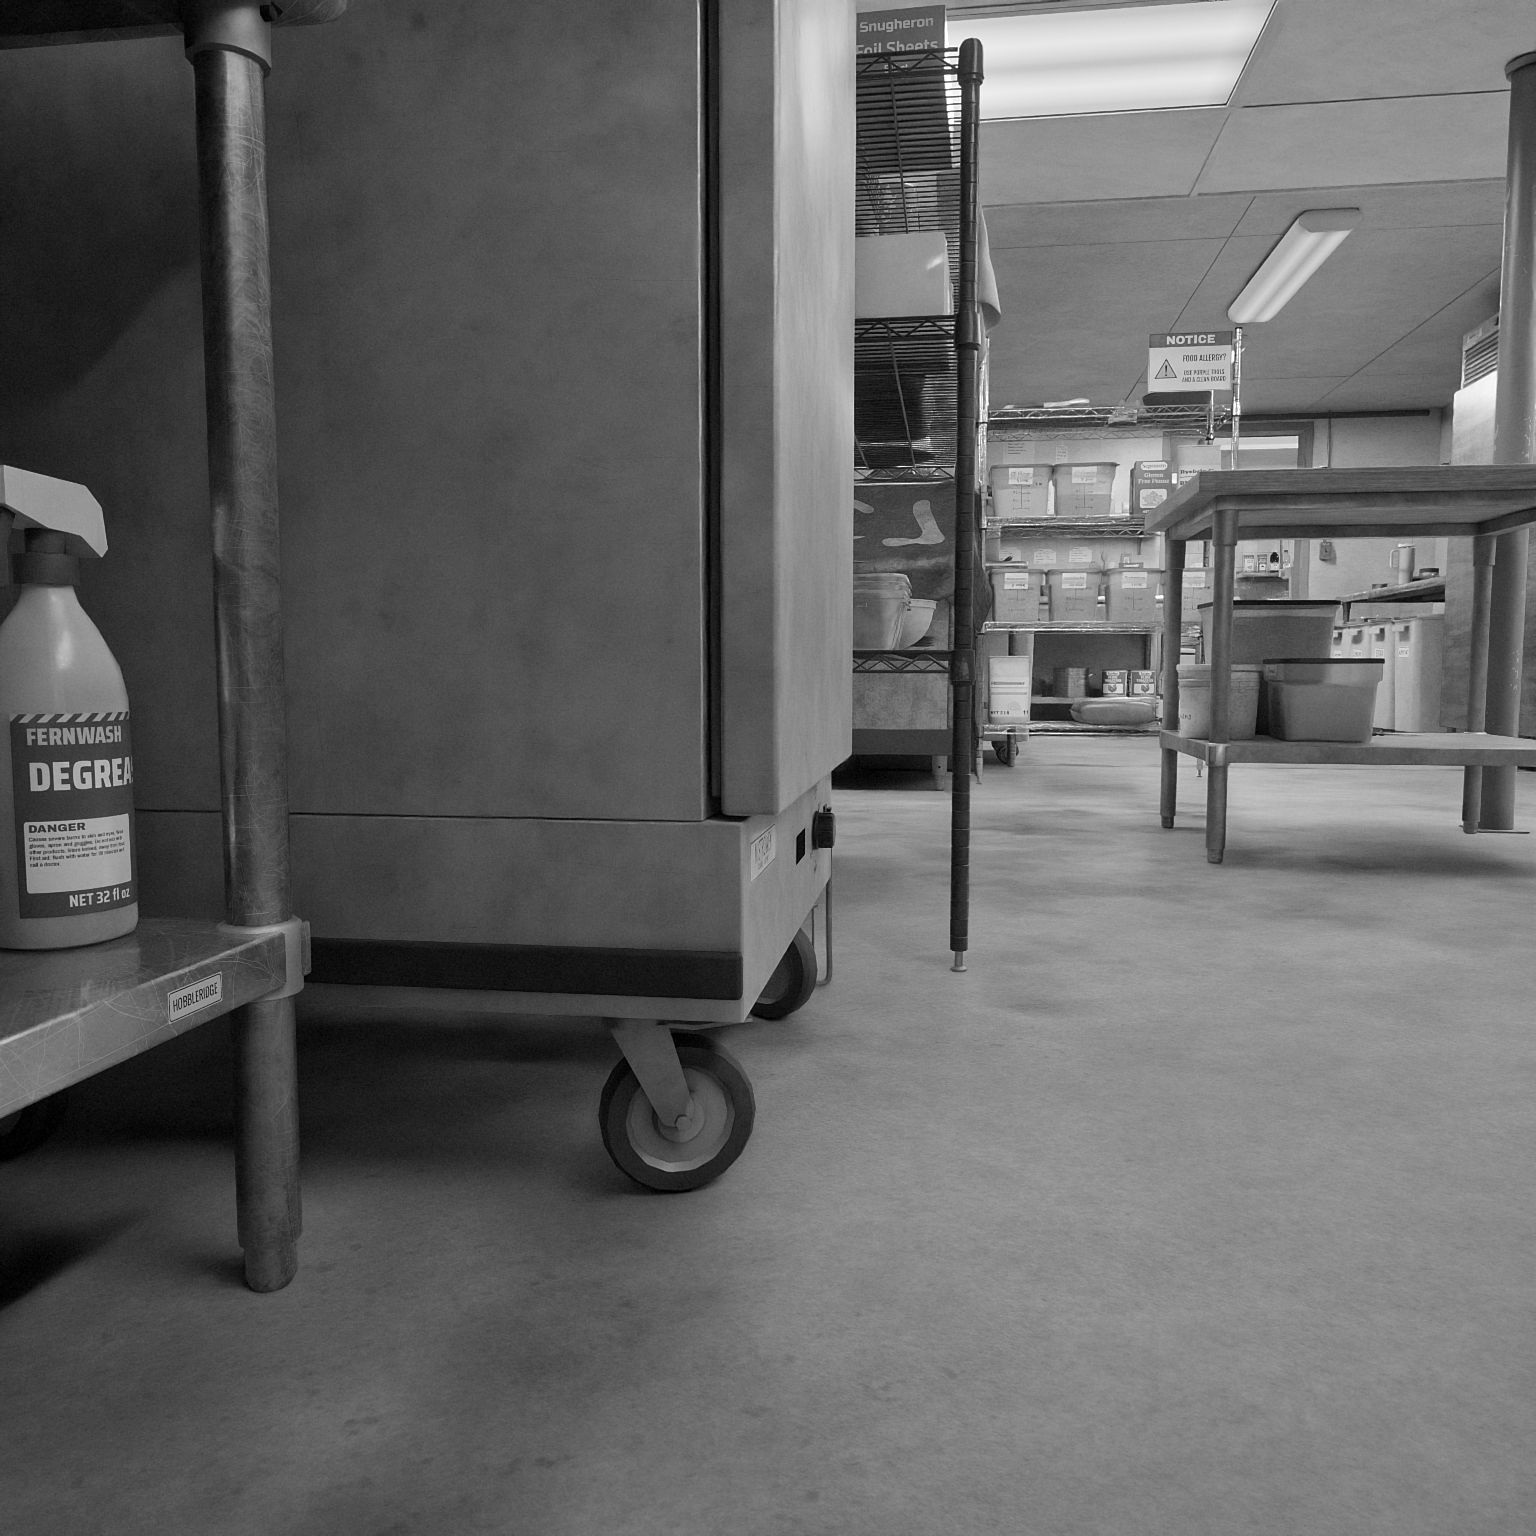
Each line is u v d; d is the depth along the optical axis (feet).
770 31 2.697
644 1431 2.174
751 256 2.744
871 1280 2.712
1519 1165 3.347
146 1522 1.940
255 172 2.472
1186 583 14.149
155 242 2.941
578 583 2.859
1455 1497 2.002
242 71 2.439
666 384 2.790
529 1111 3.748
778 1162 3.362
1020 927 6.440
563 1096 3.881
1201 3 9.019
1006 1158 3.391
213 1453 2.111
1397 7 9.066
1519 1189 3.192
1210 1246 2.874
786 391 2.870
